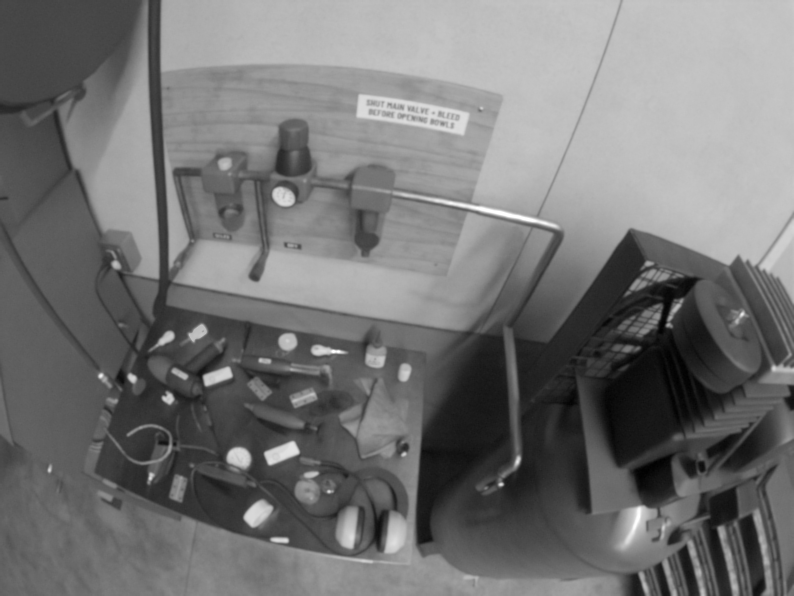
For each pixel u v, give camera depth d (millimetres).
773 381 226
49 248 527
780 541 454
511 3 369
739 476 416
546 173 584
